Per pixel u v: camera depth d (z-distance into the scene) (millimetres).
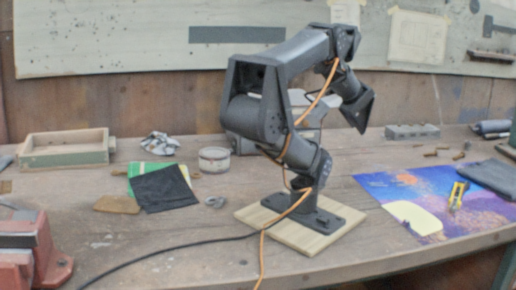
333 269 772
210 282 711
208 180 1084
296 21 1354
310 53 728
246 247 818
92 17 1179
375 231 887
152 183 1010
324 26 778
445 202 1013
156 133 1287
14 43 1131
